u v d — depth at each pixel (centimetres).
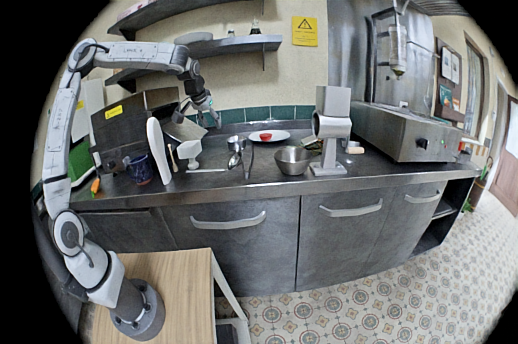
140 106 48.1
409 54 84.3
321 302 101.3
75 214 14.4
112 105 43.9
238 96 94.7
